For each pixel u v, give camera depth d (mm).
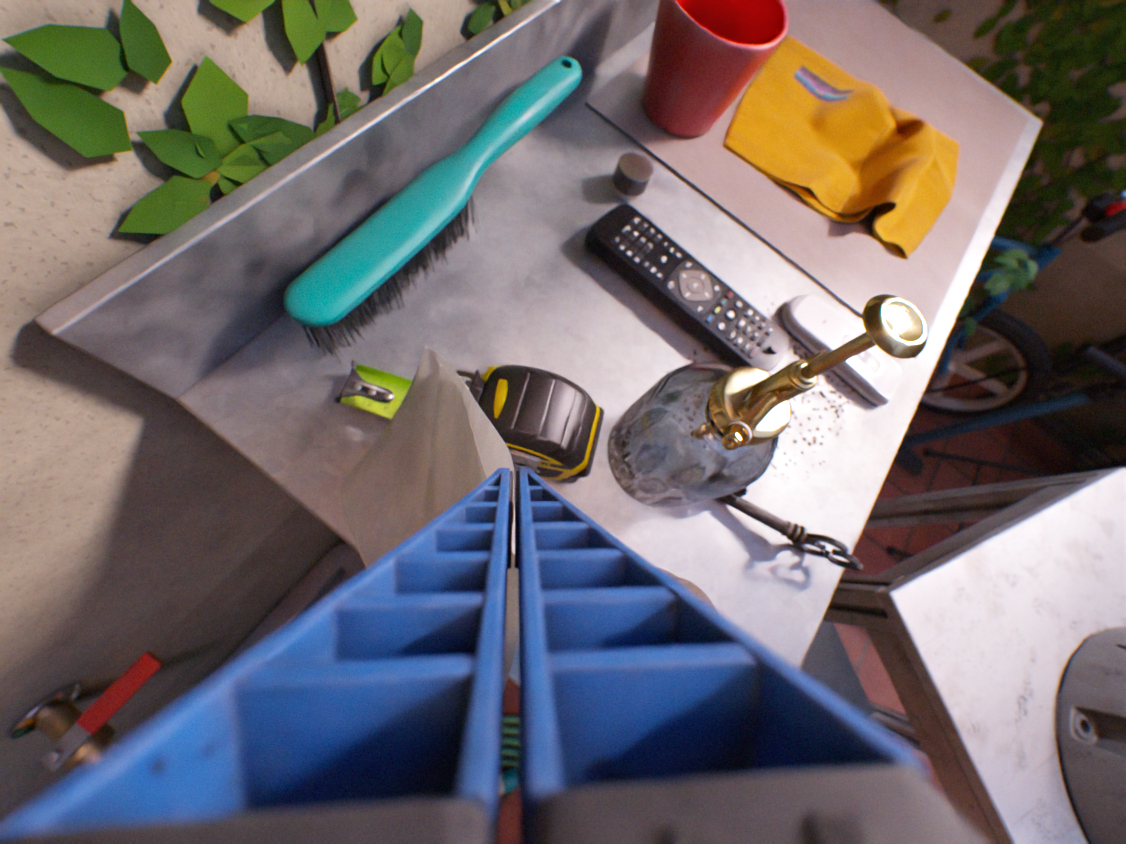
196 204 225
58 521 294
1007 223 1202
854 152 471
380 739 52
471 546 98
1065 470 1501
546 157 401
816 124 475
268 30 206
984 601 425
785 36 520
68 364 232
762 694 56
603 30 411
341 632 66
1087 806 374
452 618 67
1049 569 450
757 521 337
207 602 575
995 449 1469
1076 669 413
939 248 465
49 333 200
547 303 357
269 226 255
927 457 1405
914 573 433
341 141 259
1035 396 1146
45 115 162
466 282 348
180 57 187
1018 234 1209
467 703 53
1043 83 986
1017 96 1024
